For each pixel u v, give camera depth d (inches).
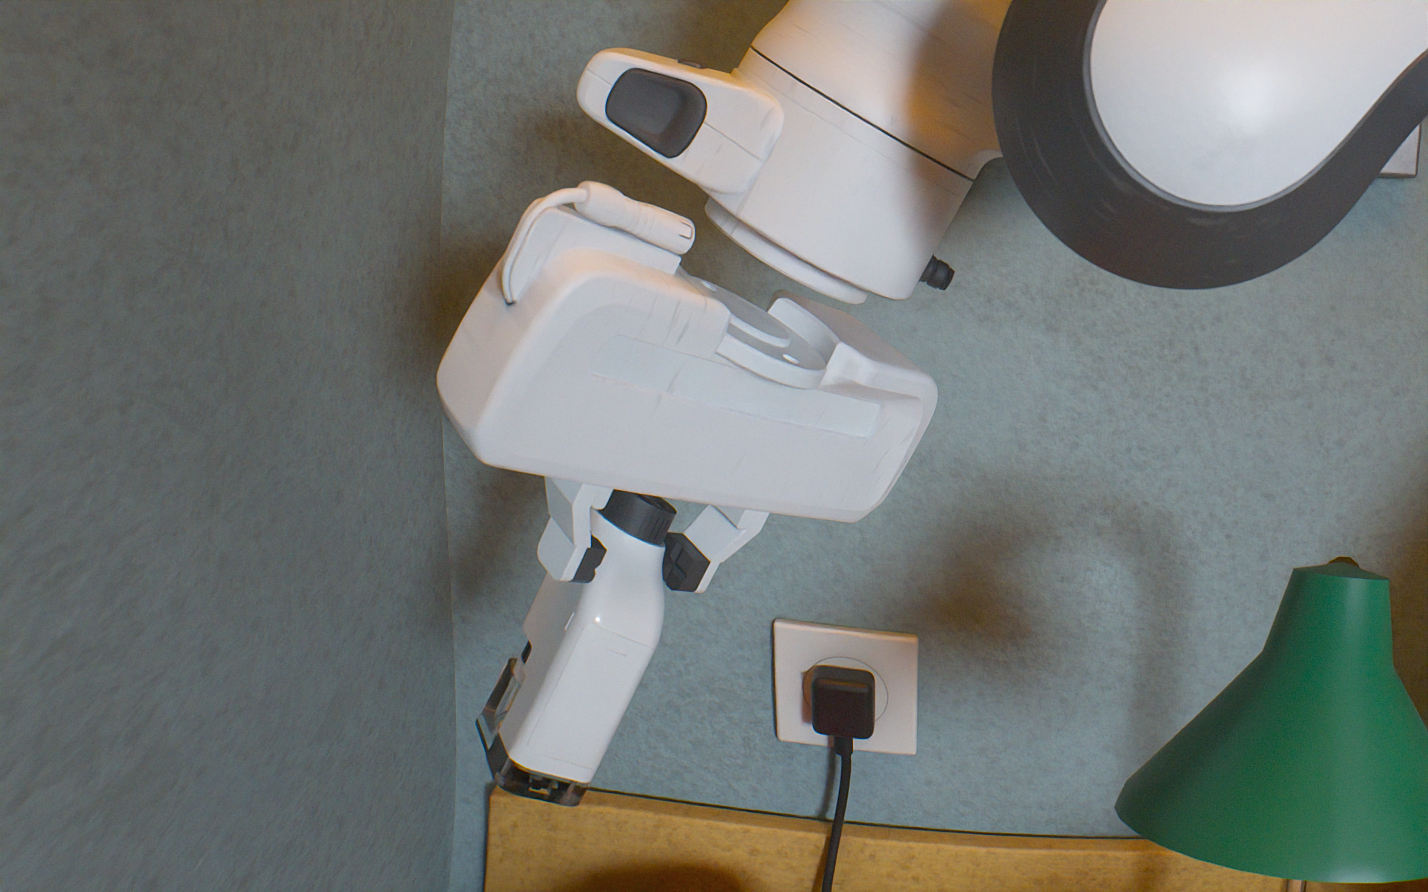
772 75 14.50
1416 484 26.67
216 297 14.71
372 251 19.90
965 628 25.00
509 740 13.05
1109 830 25.37
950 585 24.98
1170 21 11.37
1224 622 25.91
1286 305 26.26
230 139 14.93
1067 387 25.49
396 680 20.23
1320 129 11.64
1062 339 25.49
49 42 11.62
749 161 14.06
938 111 14.83
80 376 12.44
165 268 13.62
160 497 13.81
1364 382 26.51
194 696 14.83
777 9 24.69
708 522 16.22
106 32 12.34
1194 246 11.67
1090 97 11.34
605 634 13.74
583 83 13.83
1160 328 25.82
